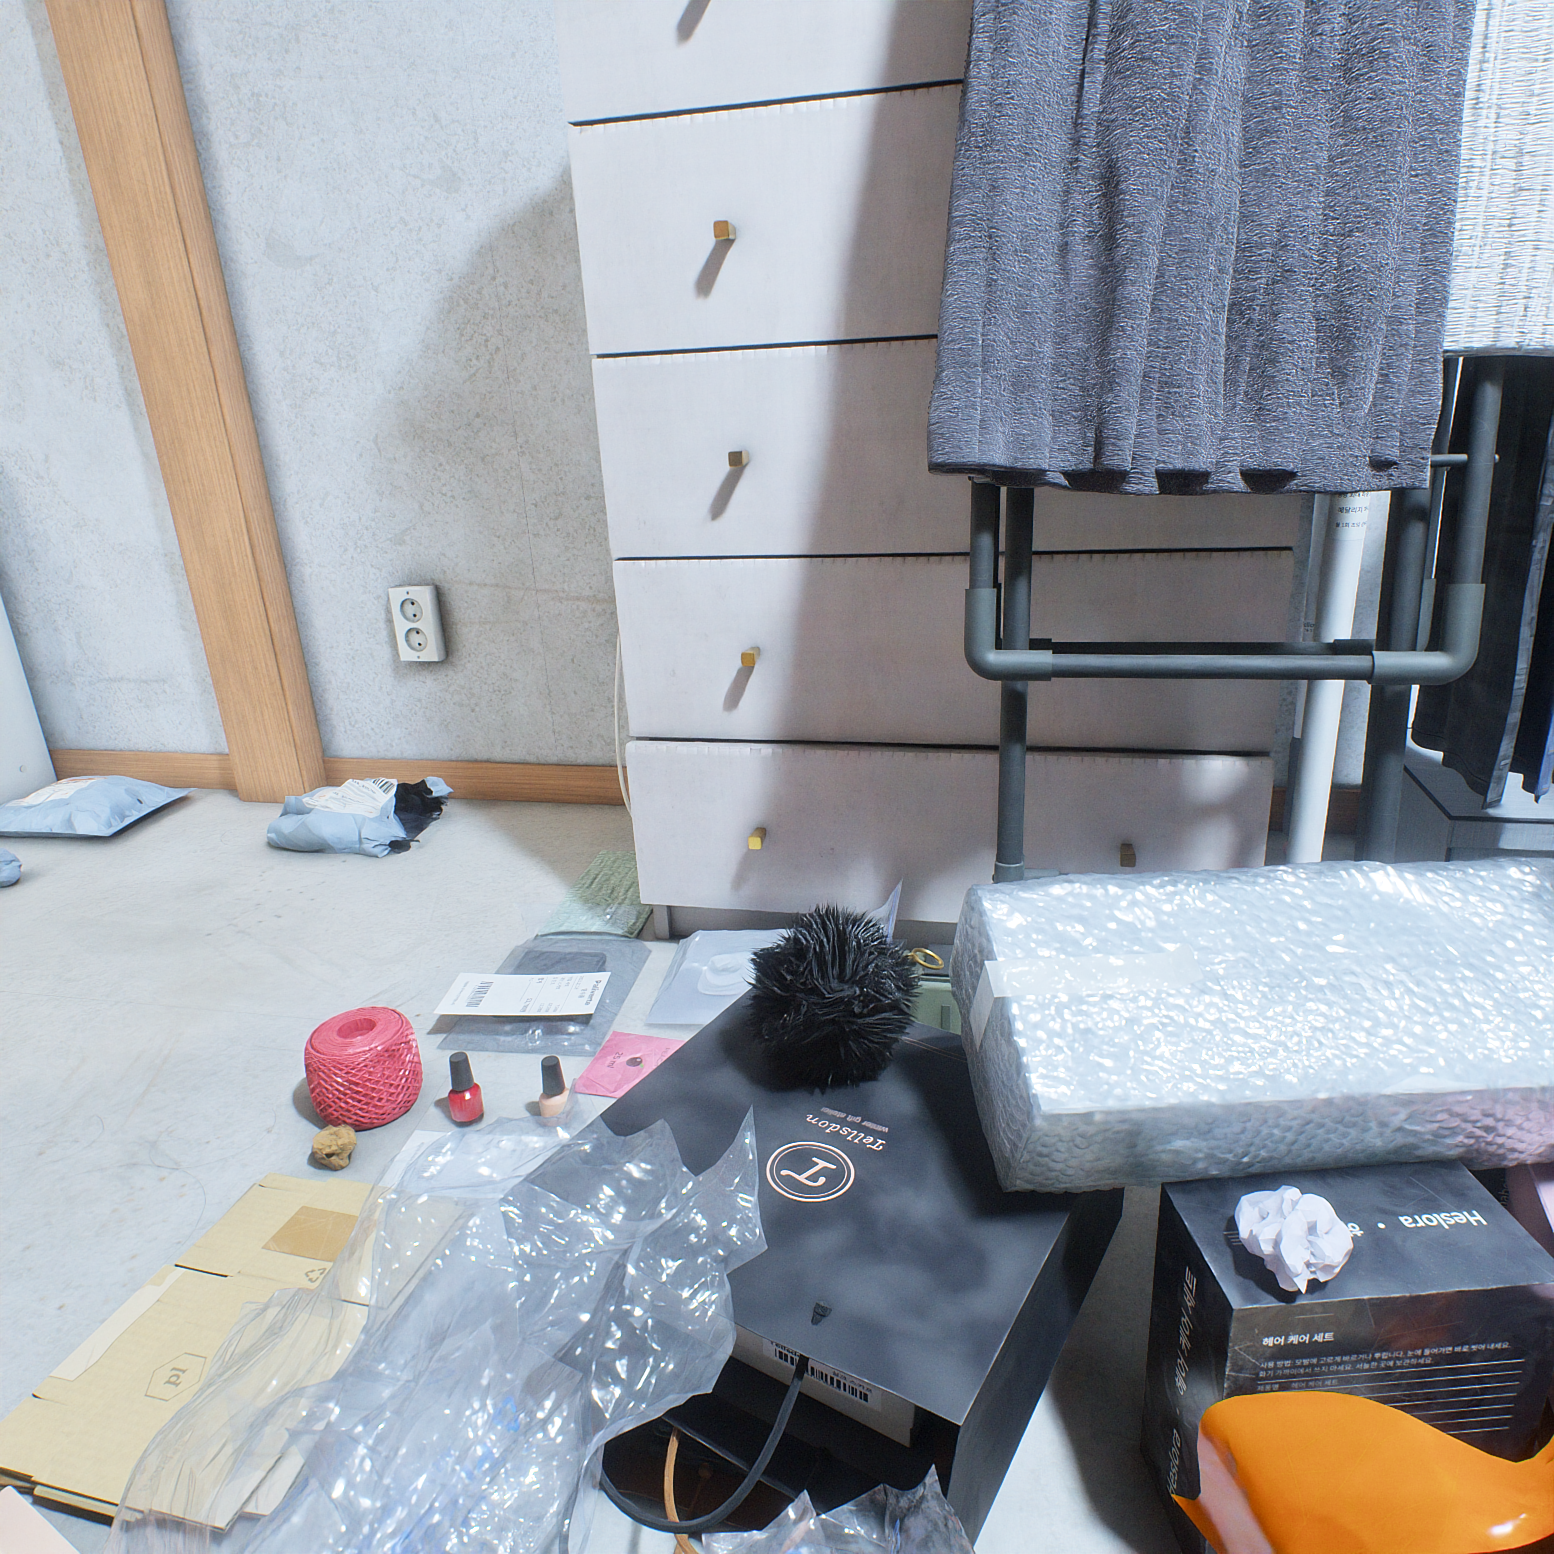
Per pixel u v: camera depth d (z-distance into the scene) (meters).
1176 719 1.093
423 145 1.497
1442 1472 0.534
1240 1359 0.547
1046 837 1.147
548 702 1.752
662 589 1.167
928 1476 0.590
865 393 1.052
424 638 1.738
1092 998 0.619
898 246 1.001
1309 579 1.383
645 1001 1.213
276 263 1.601
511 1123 1.024
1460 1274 0.549
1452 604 0.810
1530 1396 0.568
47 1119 1.069
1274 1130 0.603
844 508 1.094
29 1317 0.838
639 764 1.225
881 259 1.008
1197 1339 0.583
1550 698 0.953
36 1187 0.977
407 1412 0.742
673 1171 0.666
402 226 1.541
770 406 1.076
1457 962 0.645
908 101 0.959
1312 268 0.777
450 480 1.657
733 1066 0.759
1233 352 0.807
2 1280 0.875
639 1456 0.697
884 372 1.041
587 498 1.619
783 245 1.022
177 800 1.908
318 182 1.546
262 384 1.672
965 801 1.154
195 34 1.514
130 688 1.927
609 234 1.053
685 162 1.016
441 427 1.631
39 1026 1.231
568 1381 0.758
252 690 1.799
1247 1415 0.547
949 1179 0.650
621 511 1.147
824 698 1.169
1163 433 0.810
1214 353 0.805
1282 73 0.763
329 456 1.688
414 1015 1.211
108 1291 0.858
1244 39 0.770
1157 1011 0.614
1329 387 0.785
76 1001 1.278
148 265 1.582
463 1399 0.749
